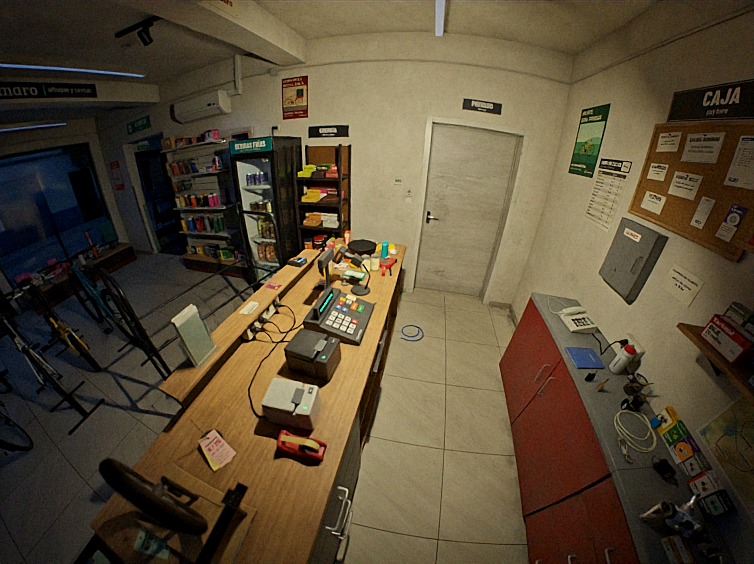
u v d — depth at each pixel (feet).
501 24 4.272
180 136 8.428
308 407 2.322
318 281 5.235
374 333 3.923
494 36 4.972
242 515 1.501
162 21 3.363
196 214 10.826
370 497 3.982
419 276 10.677
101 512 1.197
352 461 3.048
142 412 4.717
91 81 4.729
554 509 2.594
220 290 10.062
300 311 4.312
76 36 2.515
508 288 9.452
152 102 7.536
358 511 3.731
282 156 7.129
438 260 10.088
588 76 4.206
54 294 7.664
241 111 7.774
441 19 3.569
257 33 4.146
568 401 3.215
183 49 5.060
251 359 3.261
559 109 5.701
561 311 4.729
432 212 9.099
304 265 4.821
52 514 2.056
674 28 1.653
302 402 2.366
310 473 2.039
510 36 4.753
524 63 5.270
